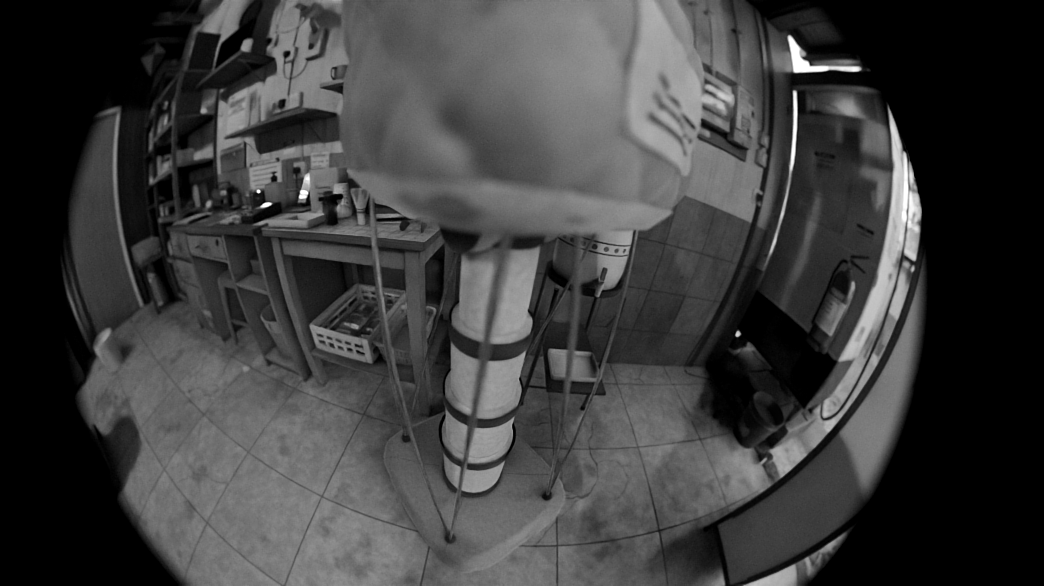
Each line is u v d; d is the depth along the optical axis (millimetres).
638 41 72
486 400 368
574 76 71
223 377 799
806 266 675
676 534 468
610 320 1241
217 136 886
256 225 649
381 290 269
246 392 793
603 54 71
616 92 83
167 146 701
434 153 92
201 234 658
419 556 457
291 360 976
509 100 74
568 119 81
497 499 545
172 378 601
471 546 414
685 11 476
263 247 679
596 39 67
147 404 362
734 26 412
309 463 639
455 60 69
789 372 707
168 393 517
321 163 995
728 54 526
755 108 619
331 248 659
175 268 1133
